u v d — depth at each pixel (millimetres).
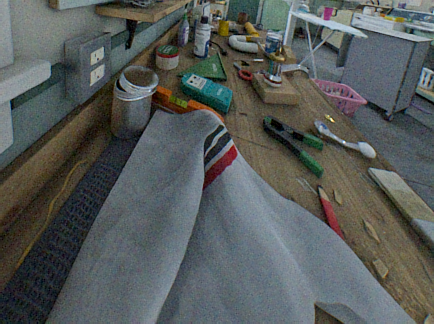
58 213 203
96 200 218
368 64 1661
